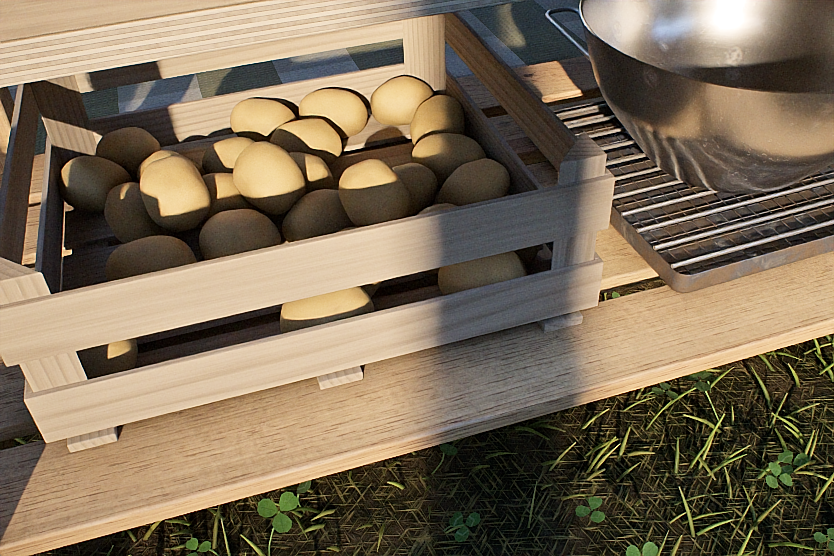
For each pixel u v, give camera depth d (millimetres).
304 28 227
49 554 510
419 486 541
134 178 570
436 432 409
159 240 467
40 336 357
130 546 513
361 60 1052
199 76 1036
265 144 506
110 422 400
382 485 543
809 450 550
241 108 593
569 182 401
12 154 445
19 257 411
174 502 382
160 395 399
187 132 615
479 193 504
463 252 403
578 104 667
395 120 616
